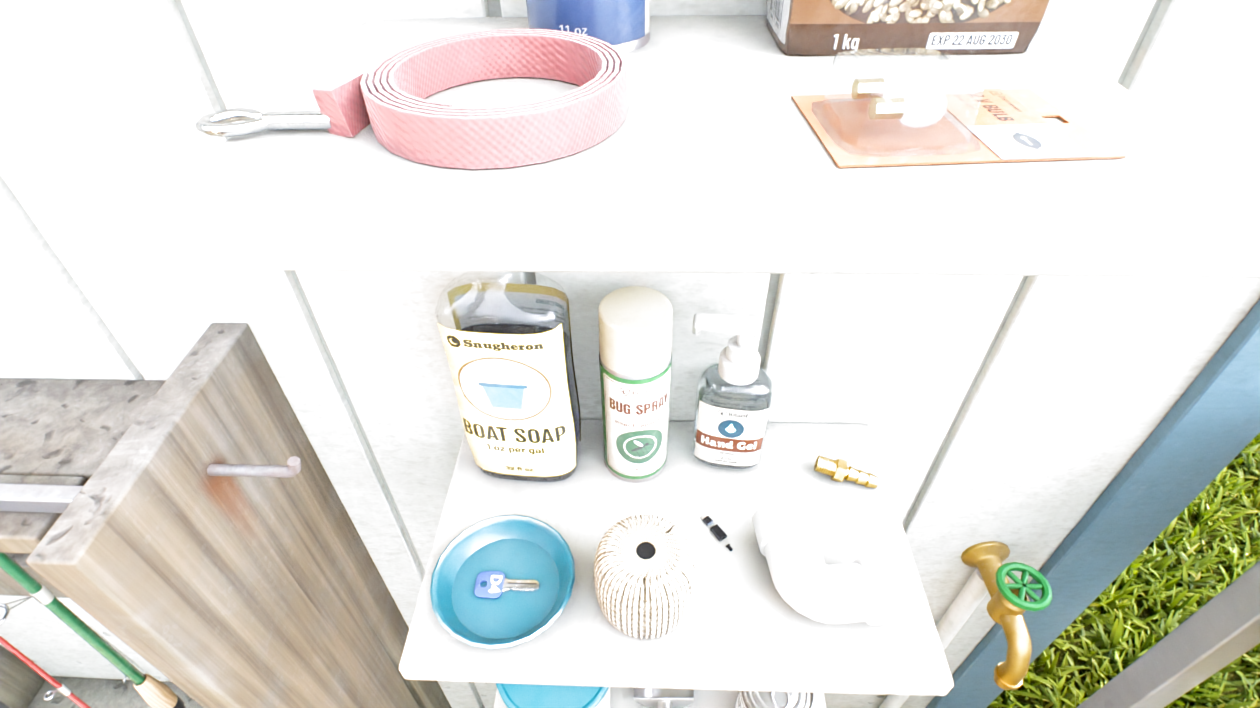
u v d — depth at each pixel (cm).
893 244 21.0
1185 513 162.4
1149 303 52.6
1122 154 23.9
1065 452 65.5
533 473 57.1
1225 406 57.9
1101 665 137.2
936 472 68.6
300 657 66.9
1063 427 63.0
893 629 48.0
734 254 21.5
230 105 44.2
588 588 50.9
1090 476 68.0
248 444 57.8
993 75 30.6
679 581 43.9
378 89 24.9
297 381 62.6
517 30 30.4
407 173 24.0
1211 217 20.7
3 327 59.2
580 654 47.0
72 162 47.6
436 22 38.8
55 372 63.1
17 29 41.2
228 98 43.9
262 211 22.1
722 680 45.6
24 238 52.3
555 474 57.2
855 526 54.6
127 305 56.8
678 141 25.6
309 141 26.3
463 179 23.5
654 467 57.7
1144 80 40.8
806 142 25.3
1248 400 57.3
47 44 41.8
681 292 53.6
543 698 65.5
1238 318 53.2
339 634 75.6
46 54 42.2
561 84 30.6
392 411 65.0
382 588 88.1
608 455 57.8
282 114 26.3
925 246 21.0
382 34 37.2
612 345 48.2
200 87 43.5
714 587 50.7
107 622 45.5
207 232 21.7
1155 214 20.9
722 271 22.0
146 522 45.8
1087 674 136.6
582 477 58.9
